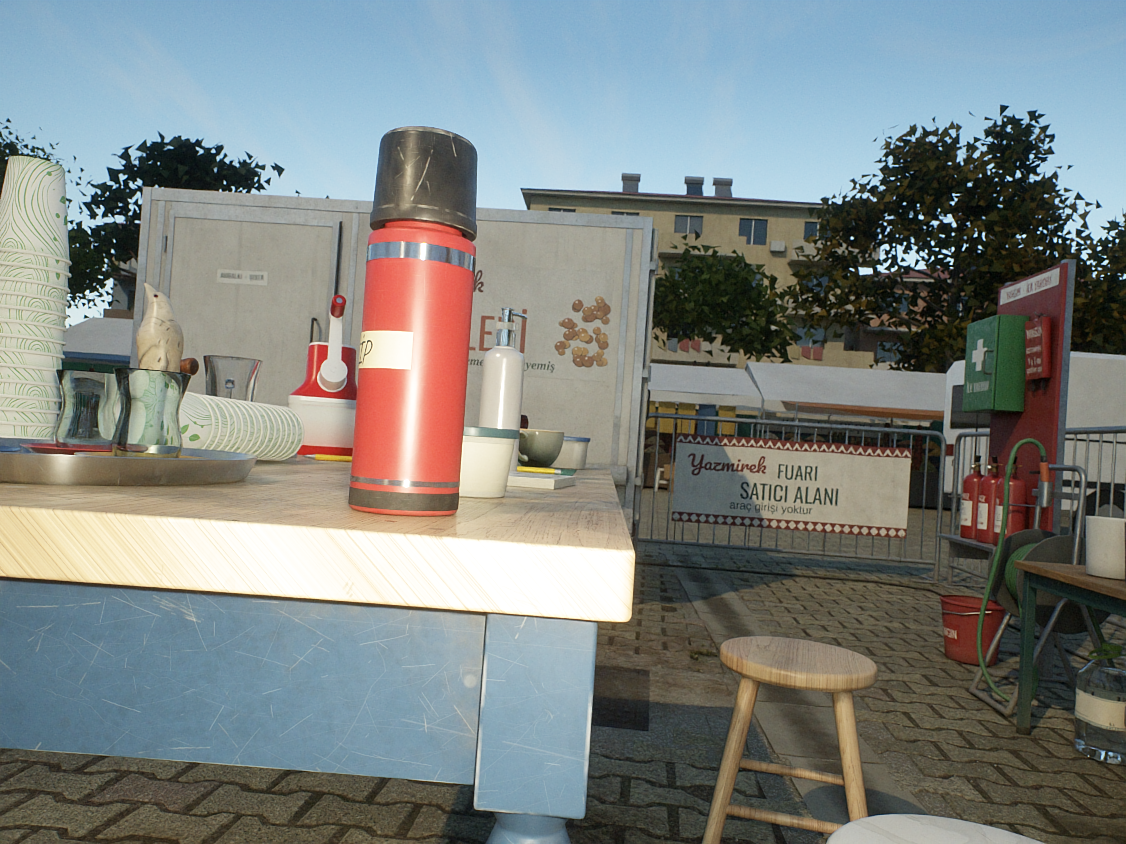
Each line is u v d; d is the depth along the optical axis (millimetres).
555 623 477
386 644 503
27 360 945
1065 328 3469
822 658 1620
